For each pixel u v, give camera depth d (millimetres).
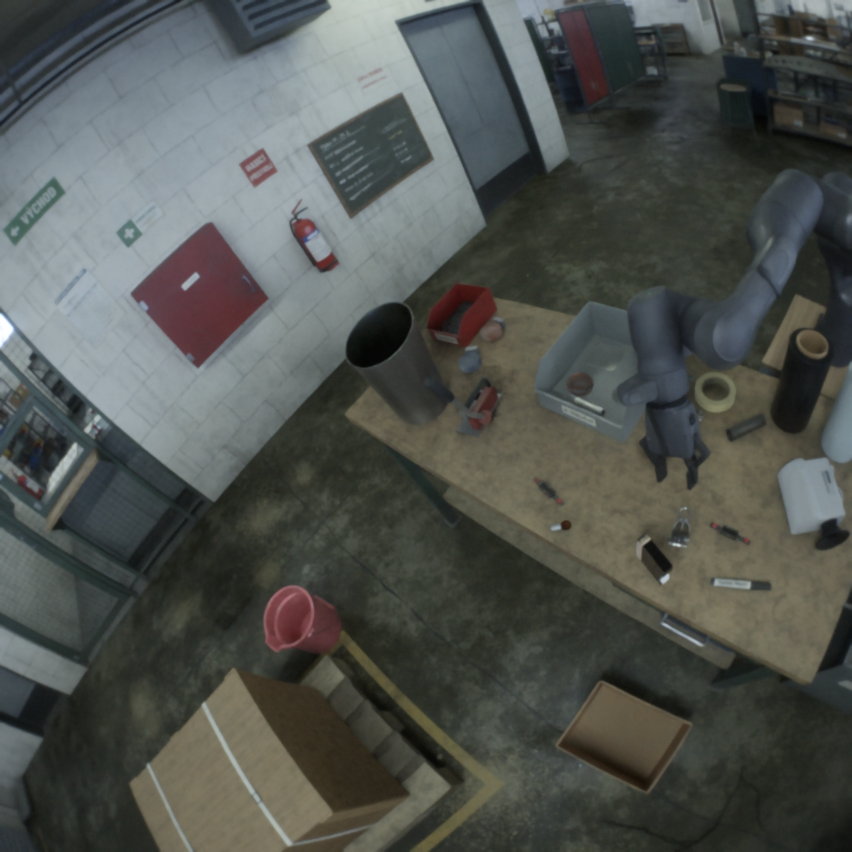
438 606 1765
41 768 1646
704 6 6283
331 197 2684
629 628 1385
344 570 2069
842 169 2369
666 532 788
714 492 787
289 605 1868
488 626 1623
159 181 1868
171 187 1935
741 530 709
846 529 577
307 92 2224
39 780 1547
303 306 2859
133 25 1171
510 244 3391
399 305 1173
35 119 1136
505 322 1406
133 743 1714
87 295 1810
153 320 2007
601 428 987
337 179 2649
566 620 1512
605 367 1113
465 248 3634
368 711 1418
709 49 6866
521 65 3296
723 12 8266
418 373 1114
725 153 3198
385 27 2312
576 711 1264
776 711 902
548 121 3839
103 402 2074
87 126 1402
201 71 1707
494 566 1787
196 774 947
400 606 1831
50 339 1716
